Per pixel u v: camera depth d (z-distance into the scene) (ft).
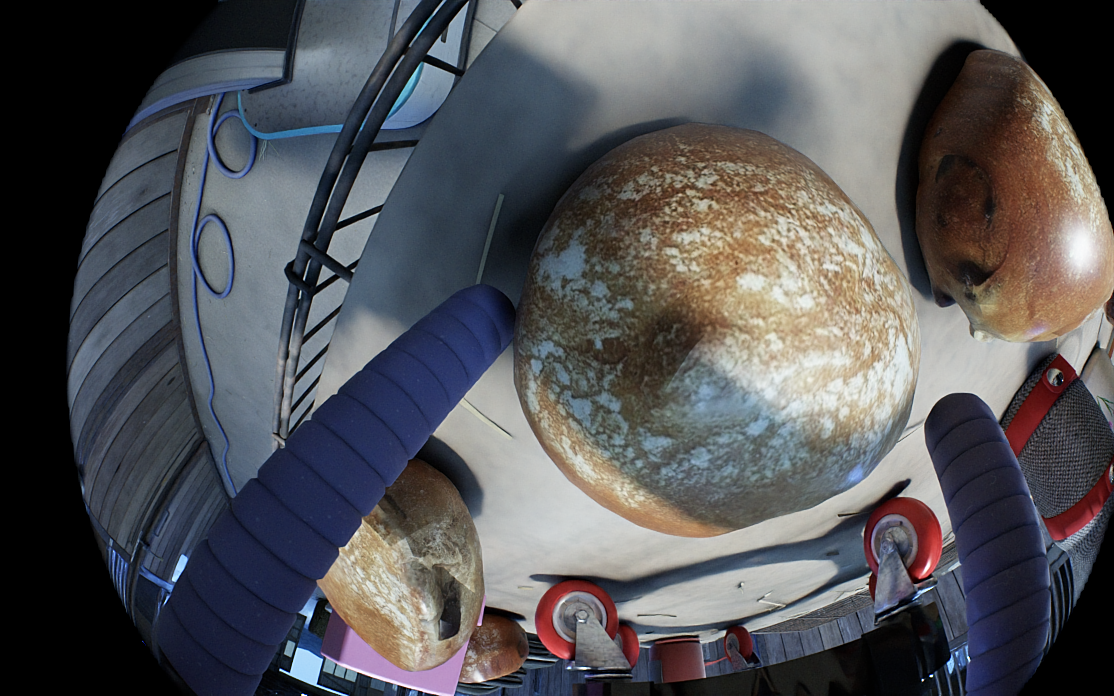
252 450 4.912
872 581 0.928
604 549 0.651
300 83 1.166
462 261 0.285
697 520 0.175
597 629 0.657
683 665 1.301
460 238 0.272
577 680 11.396
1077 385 0.253
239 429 4.514
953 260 0.200
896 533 0.523
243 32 0.541
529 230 0.270
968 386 0.385
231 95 1.460
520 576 0.775
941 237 0.200
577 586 0.742
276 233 2.497
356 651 0.450
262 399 3.976
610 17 0.167
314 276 0.331
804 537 0.671
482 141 0.223
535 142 0.226
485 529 0.603
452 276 0.294
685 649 1.371
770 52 0.175
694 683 0.508
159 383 2.819
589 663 0.588
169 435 3.378
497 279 0.297
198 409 4.250
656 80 0.197
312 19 0.902
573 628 0.658
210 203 2.111
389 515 0.312
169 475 3.505
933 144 0.171
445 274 0.292
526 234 0.272
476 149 0.227
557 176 0.243
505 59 0.185
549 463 0.463
